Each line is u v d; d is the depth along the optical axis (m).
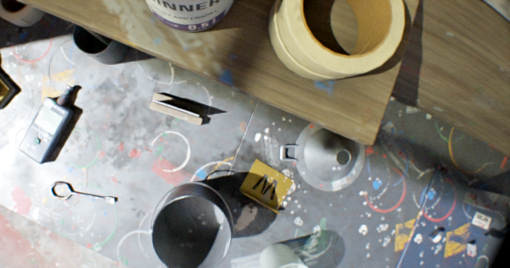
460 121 0.585
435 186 0.629
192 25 0.244
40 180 0.640
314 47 0.219
